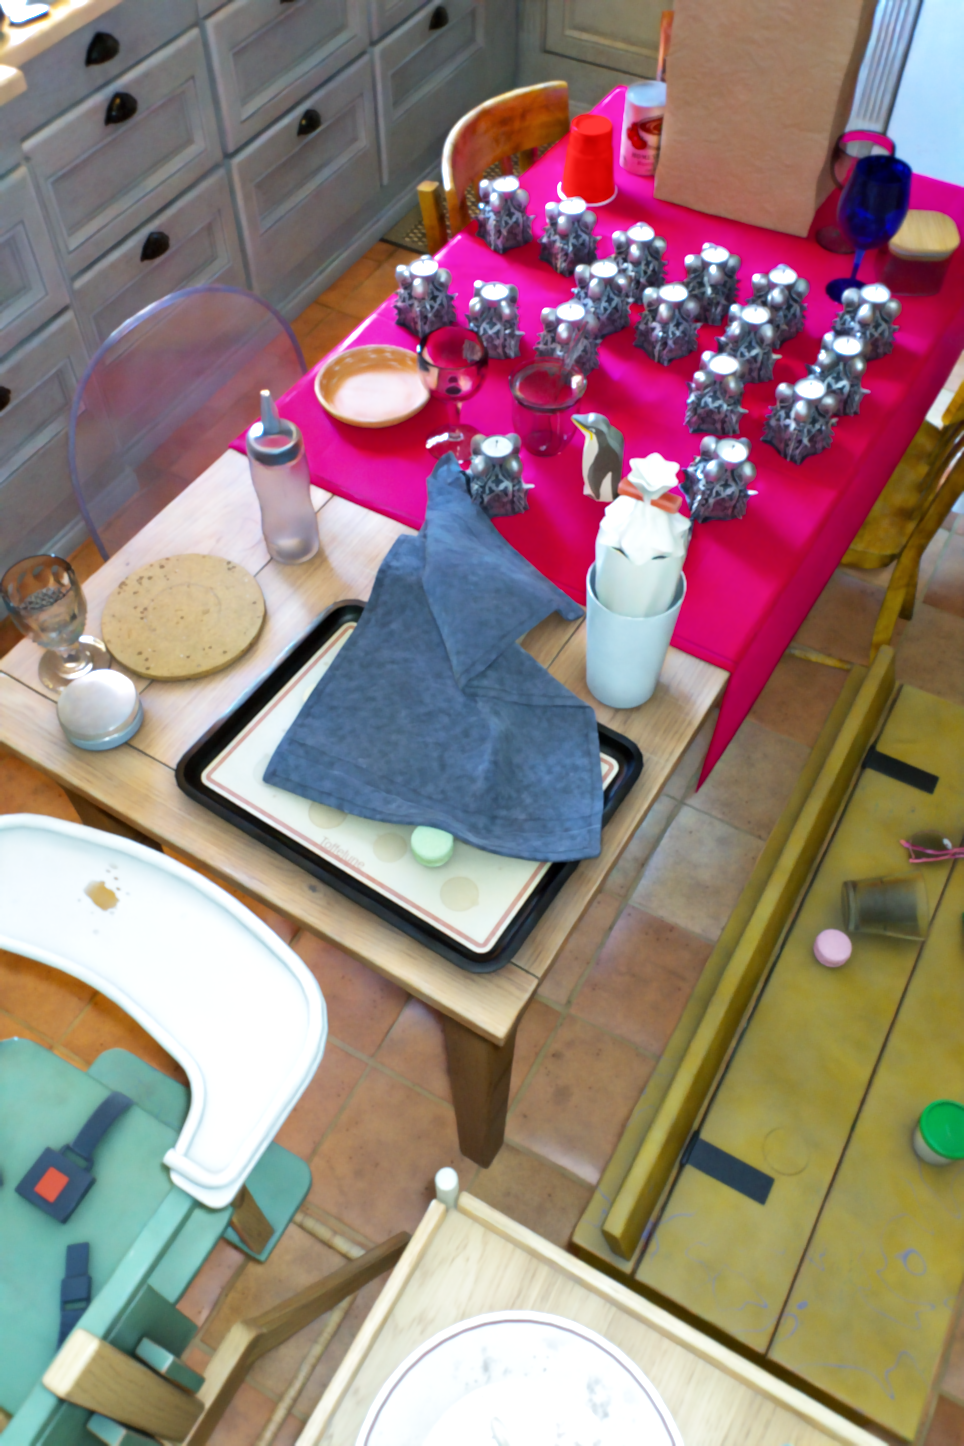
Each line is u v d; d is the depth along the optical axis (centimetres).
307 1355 149.2
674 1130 127.5
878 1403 117.1
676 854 205.6
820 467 153.0
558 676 133.7
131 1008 107.0
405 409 159.1
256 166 256.7
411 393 160.9
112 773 126.5
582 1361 91.3
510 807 122.5
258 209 265.6
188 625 137.1
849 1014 140.5
